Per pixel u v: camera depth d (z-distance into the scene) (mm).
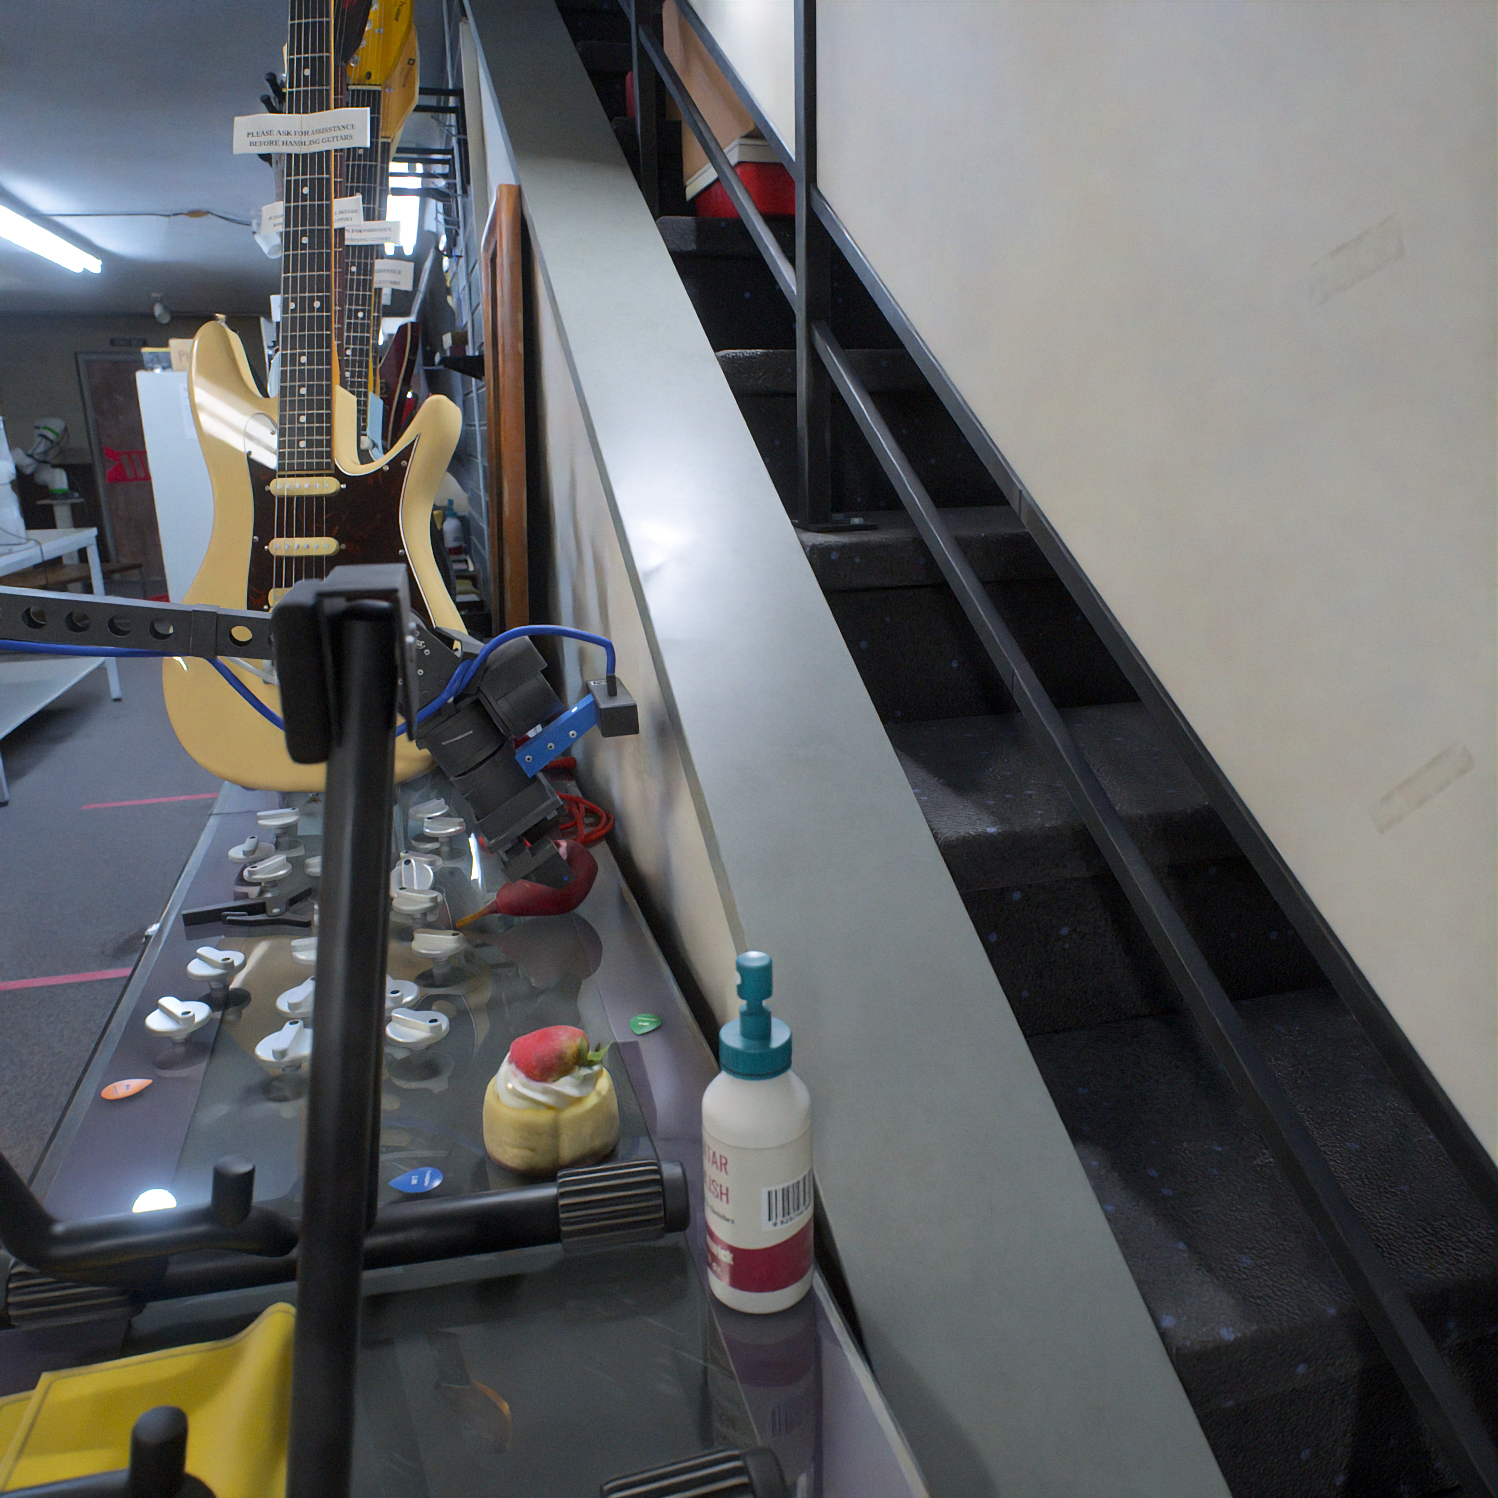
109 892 3582
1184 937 636
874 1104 682
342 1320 394
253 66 2859
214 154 3754
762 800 836
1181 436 592
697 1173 684
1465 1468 473
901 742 1054
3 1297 548
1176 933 637
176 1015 817
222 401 1167
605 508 1197
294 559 1151
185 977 943
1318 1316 617
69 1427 501
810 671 938
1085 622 1157
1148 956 918
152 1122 746
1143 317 613
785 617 981
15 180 4077
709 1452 447
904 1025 722
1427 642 459
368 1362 554
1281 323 518
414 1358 556
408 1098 772
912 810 847
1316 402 503
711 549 1033
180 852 3912
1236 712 571
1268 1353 608
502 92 1751
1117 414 643
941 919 782
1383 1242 669
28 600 839
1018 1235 639
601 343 1263
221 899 1100
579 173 1576
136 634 868
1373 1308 514
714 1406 526
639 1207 600
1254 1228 682
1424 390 450
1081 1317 613
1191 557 593
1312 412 506
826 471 1124
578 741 1592
